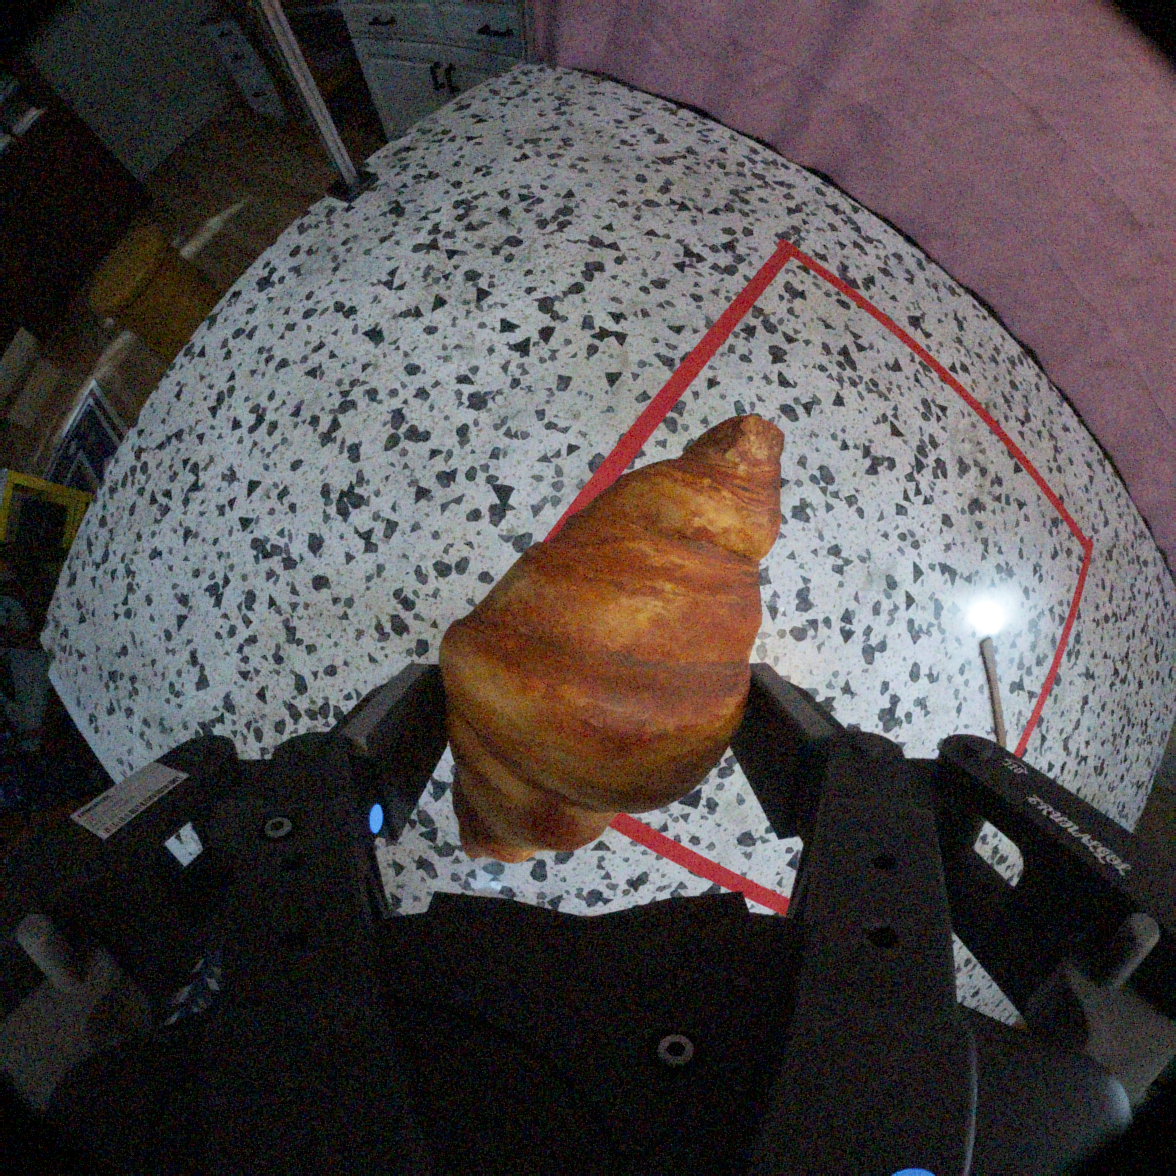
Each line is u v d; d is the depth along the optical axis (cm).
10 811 45.0
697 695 7.5
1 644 47.7
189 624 40.4
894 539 43.6
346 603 41.3
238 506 41.8
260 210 124.7
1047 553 44.4
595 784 7.5
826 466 44.0
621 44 42.8
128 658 39.6
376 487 42.4
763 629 42.3
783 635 42.3
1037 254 34.7
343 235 45.3
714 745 7.8
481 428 43.2
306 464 42.5
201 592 40.8
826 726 6.7
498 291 44.8
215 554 41.3
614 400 43.9
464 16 57.7
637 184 47.0
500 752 8.1
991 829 40.7
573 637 7.7
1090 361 38.7
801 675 42.0
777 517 8.1
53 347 117.6
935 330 46.6
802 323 45.6
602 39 43.2
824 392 44.8
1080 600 44.0
